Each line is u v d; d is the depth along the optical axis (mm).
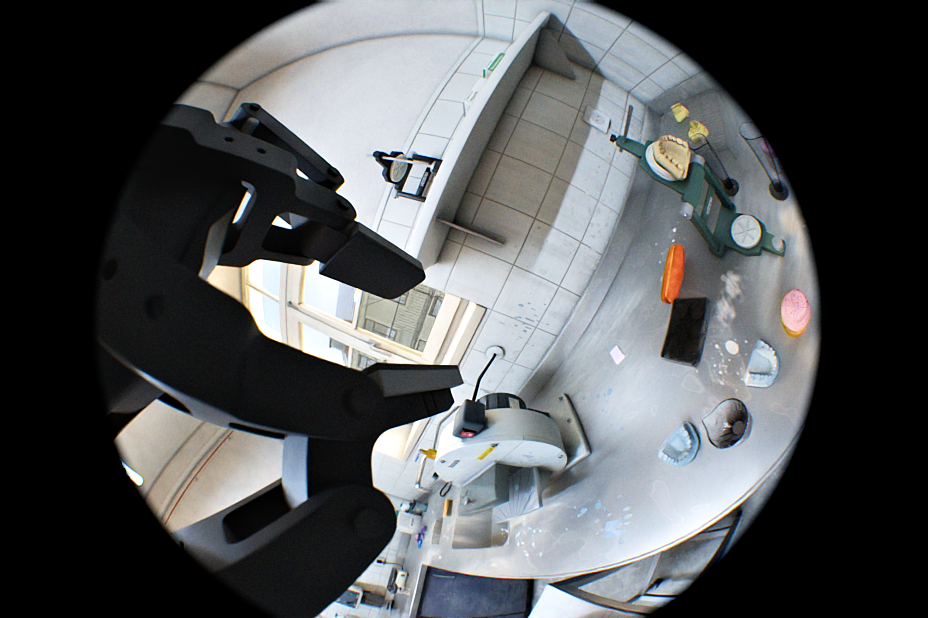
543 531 290
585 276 537
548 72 251
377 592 431
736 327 118
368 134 425
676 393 213
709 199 123
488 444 332
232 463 841
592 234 484
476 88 246
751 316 88
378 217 531
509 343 652
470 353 682
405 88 340
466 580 538
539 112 346
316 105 347
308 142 427
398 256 68
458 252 557
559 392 585
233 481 701
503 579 550
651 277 357
